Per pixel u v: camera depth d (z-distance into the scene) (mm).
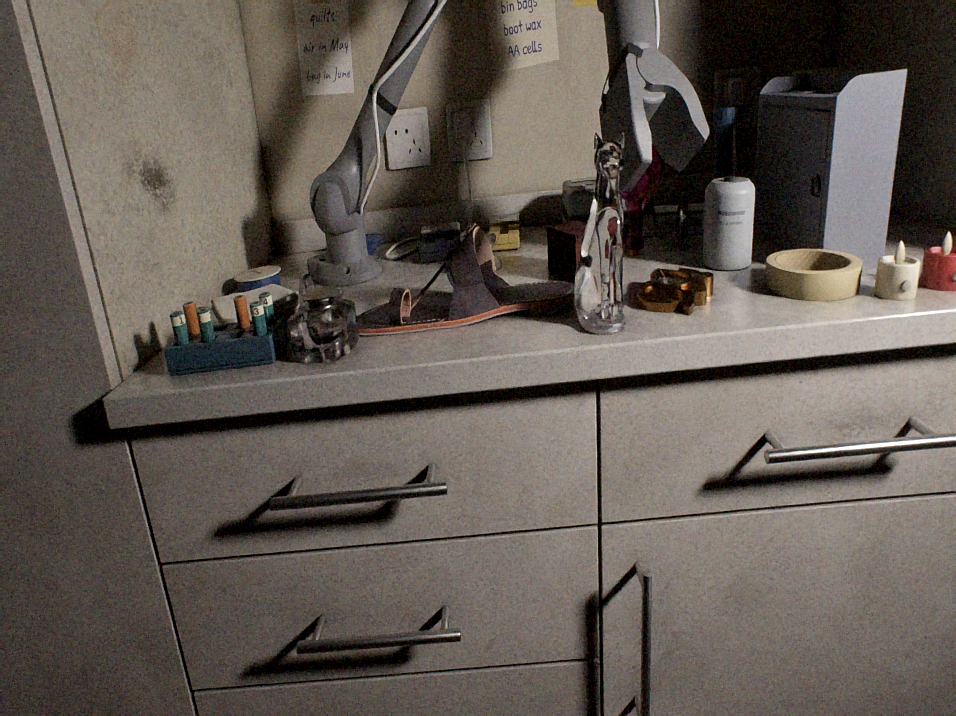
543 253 934
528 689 743
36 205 587
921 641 715
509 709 753
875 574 690
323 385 608
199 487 672
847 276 623
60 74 588
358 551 692
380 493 621
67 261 602
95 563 701
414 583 703
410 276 901
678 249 870
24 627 728
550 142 1091
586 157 1097
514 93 1069
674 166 775
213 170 904
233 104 990
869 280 671
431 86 1067
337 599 710
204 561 702
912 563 685
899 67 887
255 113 1084
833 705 743
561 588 702
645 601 653
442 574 698
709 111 1072
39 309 616
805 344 589
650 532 679
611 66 748
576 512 673
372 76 1064
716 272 756
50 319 619
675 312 649
